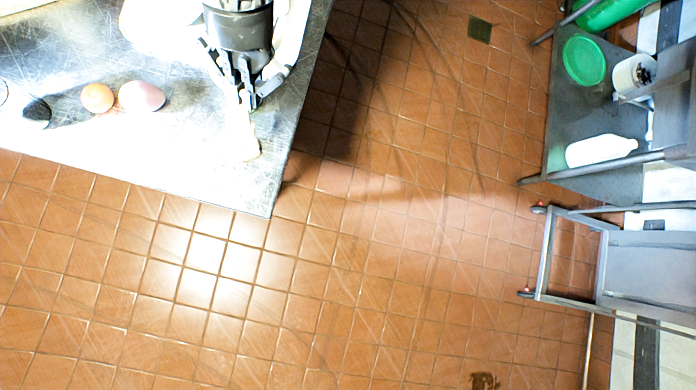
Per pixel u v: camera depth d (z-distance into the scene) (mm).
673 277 1372
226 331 1387
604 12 1725
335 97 1621
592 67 1705
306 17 649
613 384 1612
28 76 544
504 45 1894
